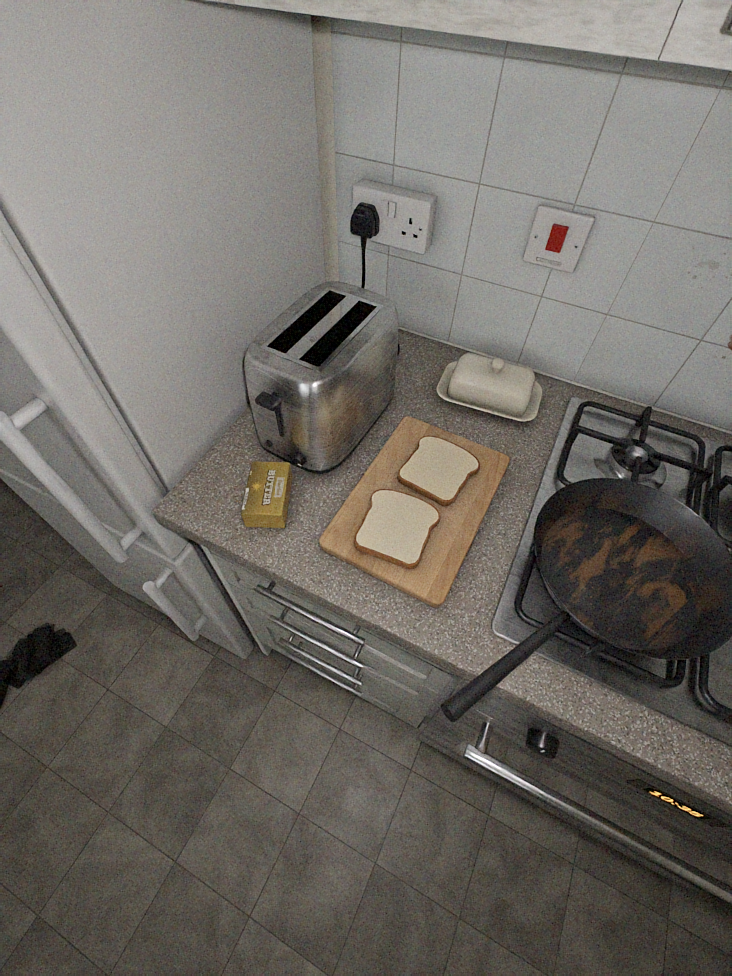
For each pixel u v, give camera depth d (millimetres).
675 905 1129
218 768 1282
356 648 903
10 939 1077
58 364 503
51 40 388
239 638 1291
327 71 714
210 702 1381
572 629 610
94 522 684
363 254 849
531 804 1245
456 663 588
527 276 795
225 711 1367
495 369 820
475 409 855
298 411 649
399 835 1201
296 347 654
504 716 651
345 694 1399
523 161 677
